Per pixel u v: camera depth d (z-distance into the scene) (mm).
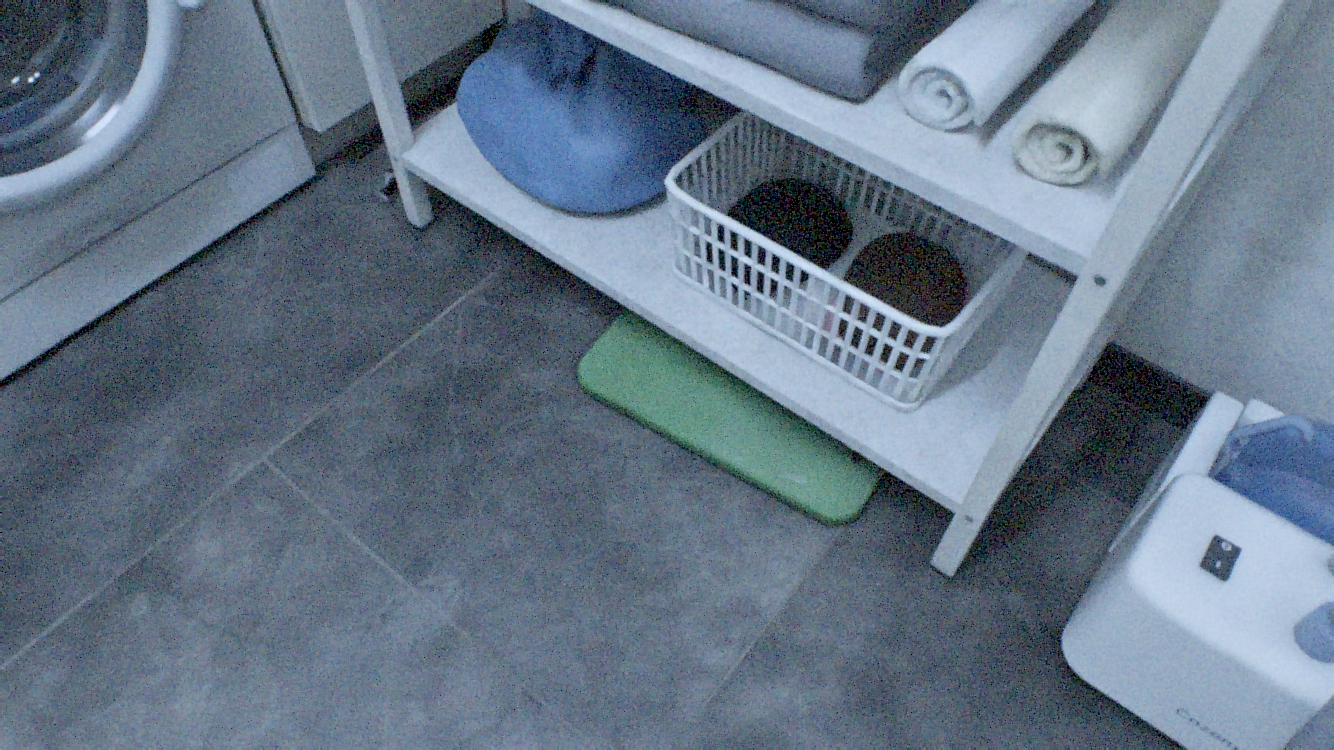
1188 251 1037
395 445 1168
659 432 1169
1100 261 670
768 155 1282
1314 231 936
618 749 954
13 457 1155
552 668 1003
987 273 1137
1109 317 1111
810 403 1038
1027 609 1045
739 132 1121
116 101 1098
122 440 1171
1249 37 517
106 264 1237
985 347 1086
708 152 1286
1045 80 798
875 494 1130
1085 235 688
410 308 1301
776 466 1120
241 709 976
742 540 1093
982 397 1044
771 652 1014
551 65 1170
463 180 1250
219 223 1344
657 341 1233
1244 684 799
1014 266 1009
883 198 1233
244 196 1353
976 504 945
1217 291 1045
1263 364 1066
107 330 1275
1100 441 1177
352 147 1500
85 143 1090
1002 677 999
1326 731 708
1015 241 708
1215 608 798
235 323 1283
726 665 1006
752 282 1041
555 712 976
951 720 972
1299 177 912
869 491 1104
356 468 1148
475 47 1613
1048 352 756
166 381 1225
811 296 990
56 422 1186
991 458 884
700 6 785
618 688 990
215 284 1325
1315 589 809
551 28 1159
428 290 1321
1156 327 1126
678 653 1013
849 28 737
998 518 1112
